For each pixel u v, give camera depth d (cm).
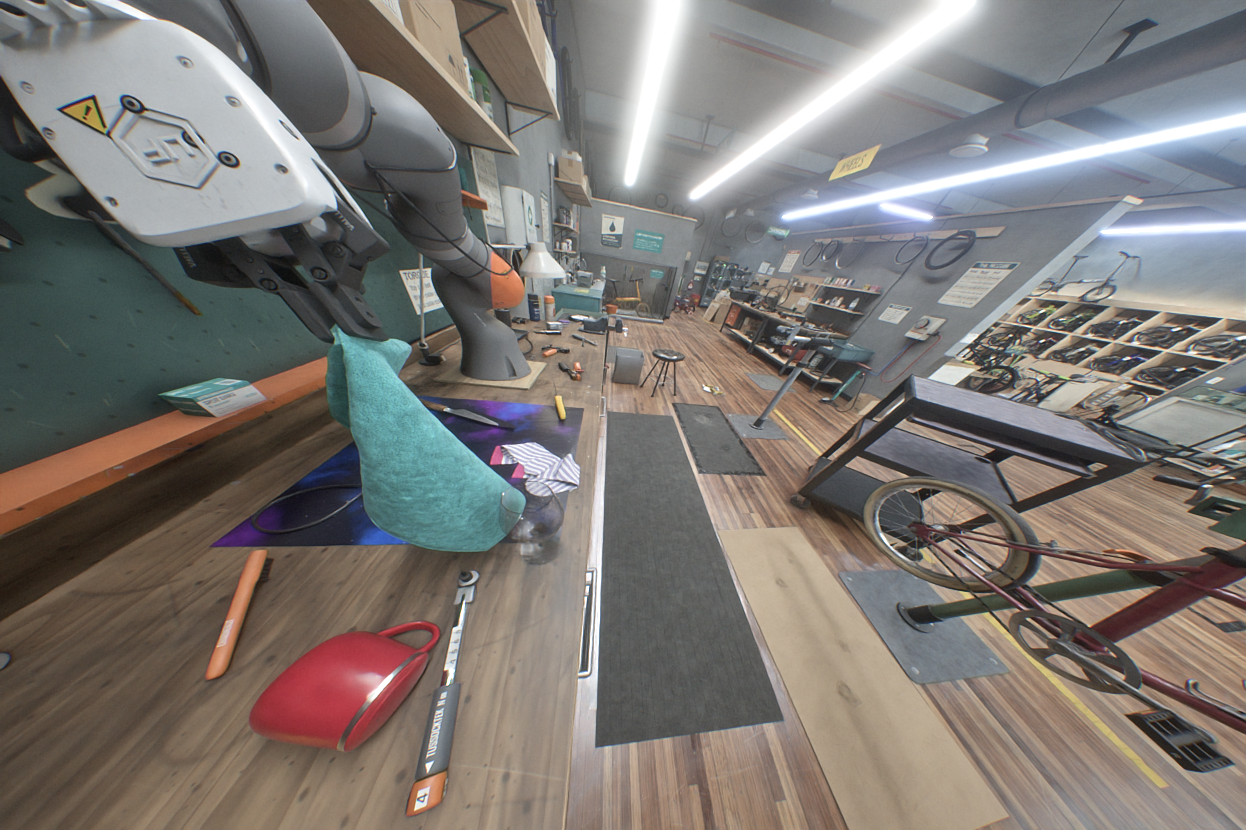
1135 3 209.4
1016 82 239.1
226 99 13.3
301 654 32.3
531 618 38.8
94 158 13.1
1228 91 265.0
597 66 387.8
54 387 35.3
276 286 16.8
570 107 308.3
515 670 33.9
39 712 26.3
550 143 270.8
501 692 32.1
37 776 23.6
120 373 40.0
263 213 14.6
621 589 118.4
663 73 378.4
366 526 46.4
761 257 948.2
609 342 444.0
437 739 27.0
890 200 568.4
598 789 73.8
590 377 115.0
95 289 37.4
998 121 246.8
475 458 30.0
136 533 40.5
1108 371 537.8
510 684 32.8
